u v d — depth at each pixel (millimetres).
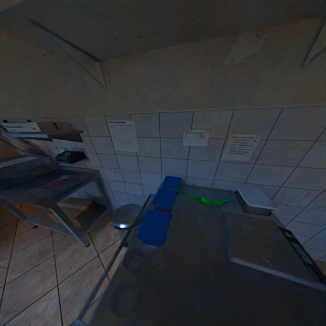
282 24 404
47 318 735
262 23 394
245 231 476
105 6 320
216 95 562
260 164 682
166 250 462
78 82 710
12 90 882
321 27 378
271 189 750
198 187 871
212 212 640
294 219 828
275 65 459
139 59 566
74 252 1099
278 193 752
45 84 779
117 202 1367
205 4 322
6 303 800
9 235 1282
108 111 762
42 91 815
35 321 725
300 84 469
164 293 349
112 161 1008
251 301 329
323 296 335
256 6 332
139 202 1242
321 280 345
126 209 1133
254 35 432
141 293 350
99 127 848
